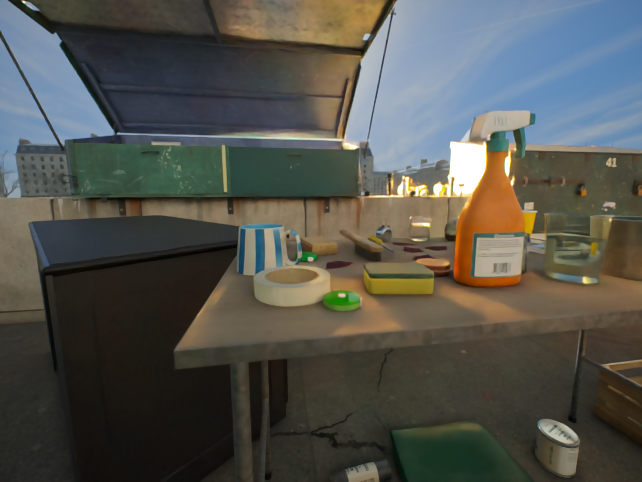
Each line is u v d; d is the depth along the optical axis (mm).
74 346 620
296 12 1607
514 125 417
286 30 1770
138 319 713
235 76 2117
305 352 282
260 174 2021
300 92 2284
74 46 1840
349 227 2297
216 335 287
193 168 1942
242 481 343
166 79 2084
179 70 2038
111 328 672
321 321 318
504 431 1063
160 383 766
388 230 839
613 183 2416
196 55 1963
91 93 2082
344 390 1288
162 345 761
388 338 296
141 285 707
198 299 824
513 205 423
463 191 2778
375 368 1450
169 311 767
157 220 1546
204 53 1957
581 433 1054
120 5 1537
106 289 654
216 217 2116
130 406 717
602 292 408
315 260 611
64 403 826
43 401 1225
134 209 2016
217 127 2468
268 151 2009
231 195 2007
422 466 893
